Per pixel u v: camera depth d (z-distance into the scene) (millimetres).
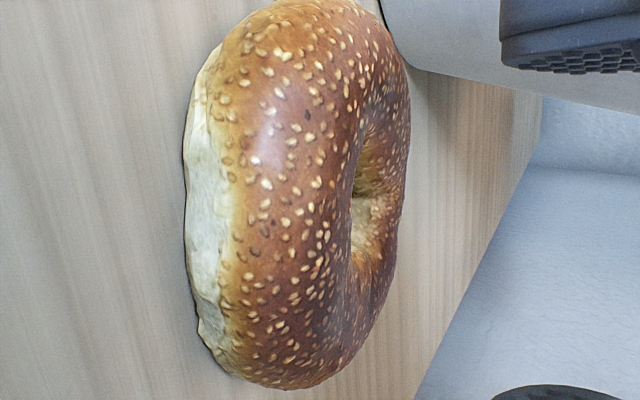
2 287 89
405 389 299
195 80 118
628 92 194
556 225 537
